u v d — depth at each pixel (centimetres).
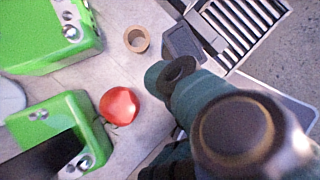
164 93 9.5
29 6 21.5
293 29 115.1
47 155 15.9
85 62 27.3
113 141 28.3
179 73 9.7
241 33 59.4
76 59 25.3
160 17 27.3
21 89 26.6
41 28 21.6
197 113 6.9
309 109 89.8
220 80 7.8
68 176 23.2
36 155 15.1
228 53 58.4
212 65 28.2
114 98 22.0
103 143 25.4
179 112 8.3
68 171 22.7
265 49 115.3
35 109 22.5
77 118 22.8
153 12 27.2
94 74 27.5
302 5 114.3
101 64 27.4
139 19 27.2
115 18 27.0
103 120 25.3
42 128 22.7
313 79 118.0
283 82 117.3
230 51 59.7
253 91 5.8
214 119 5.7
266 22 59.5
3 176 14.2
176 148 21.4
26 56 21.8
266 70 116.3
